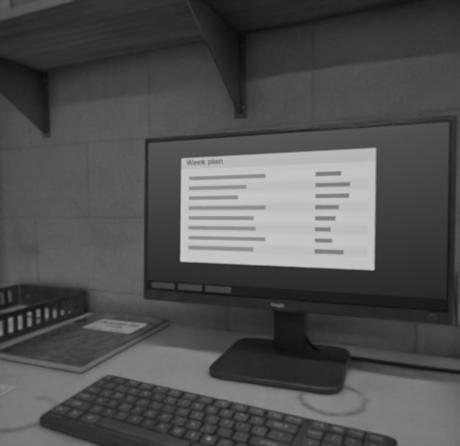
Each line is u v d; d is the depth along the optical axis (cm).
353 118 81.6
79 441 51.8
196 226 76.3
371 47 79.3
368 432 49.4
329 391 63.0
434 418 56.0
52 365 74.2
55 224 115.4
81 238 112.0
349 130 66.6
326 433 49.5
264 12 78.7
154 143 79.4
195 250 76.4
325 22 82.3
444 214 61.9
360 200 66.1
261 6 76.3
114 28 85.1
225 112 92.4
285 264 70.5
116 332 89.7
